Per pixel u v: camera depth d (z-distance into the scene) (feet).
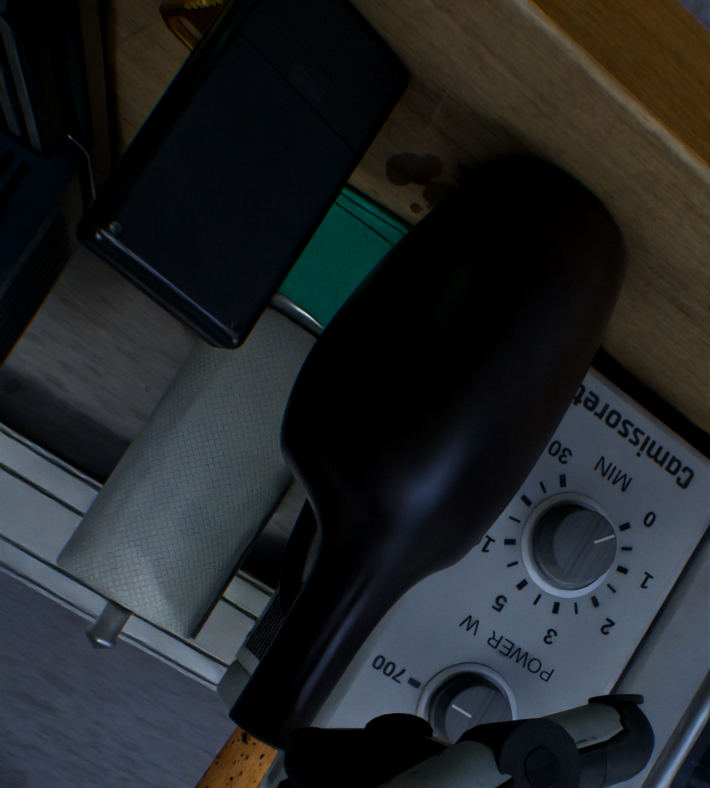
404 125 1.275
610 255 1.191
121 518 2.175
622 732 0.810
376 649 1.461
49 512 2.588
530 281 1.135
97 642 2.290
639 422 1.554
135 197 1.023
